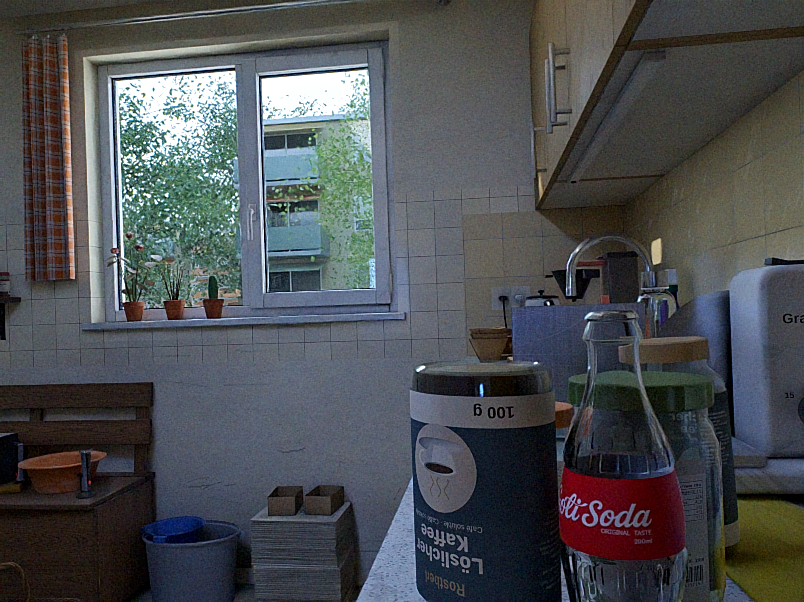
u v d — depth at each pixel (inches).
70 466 92.12
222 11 101.04
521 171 98.55
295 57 106.10
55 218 105.61
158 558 94.10
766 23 34.48
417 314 100.56
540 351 28.30
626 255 76.97
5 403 107.32
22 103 106.39
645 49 37.48
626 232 95.52
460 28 99.77
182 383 105.50
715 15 33.31
